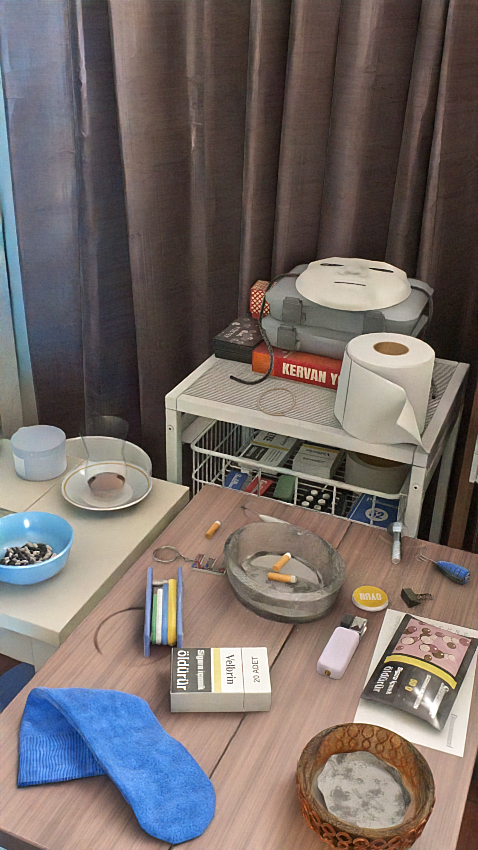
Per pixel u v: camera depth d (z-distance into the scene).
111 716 0.715
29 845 0.633
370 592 0.891
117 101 1.236
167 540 0.972
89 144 1.300
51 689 0.726
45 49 1.342
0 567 0.878
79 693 0.728
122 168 1.278
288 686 0.778
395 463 1.236
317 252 1.234
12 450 1.173
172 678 0.751
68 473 1.126
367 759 0.691
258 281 1.235
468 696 0.772
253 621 0.855
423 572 0.934
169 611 0.824
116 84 1.226
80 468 1.103
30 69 1.348
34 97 1.369
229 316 1.391
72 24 1.225
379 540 0.985
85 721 0.702
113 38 1.199
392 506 1.128
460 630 0.851
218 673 0.758
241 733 0.728
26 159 1.408
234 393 1.080
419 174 1.109
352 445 0.988
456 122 1.072
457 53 1.029
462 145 1.096
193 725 0.734
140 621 0.849
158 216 1.327
